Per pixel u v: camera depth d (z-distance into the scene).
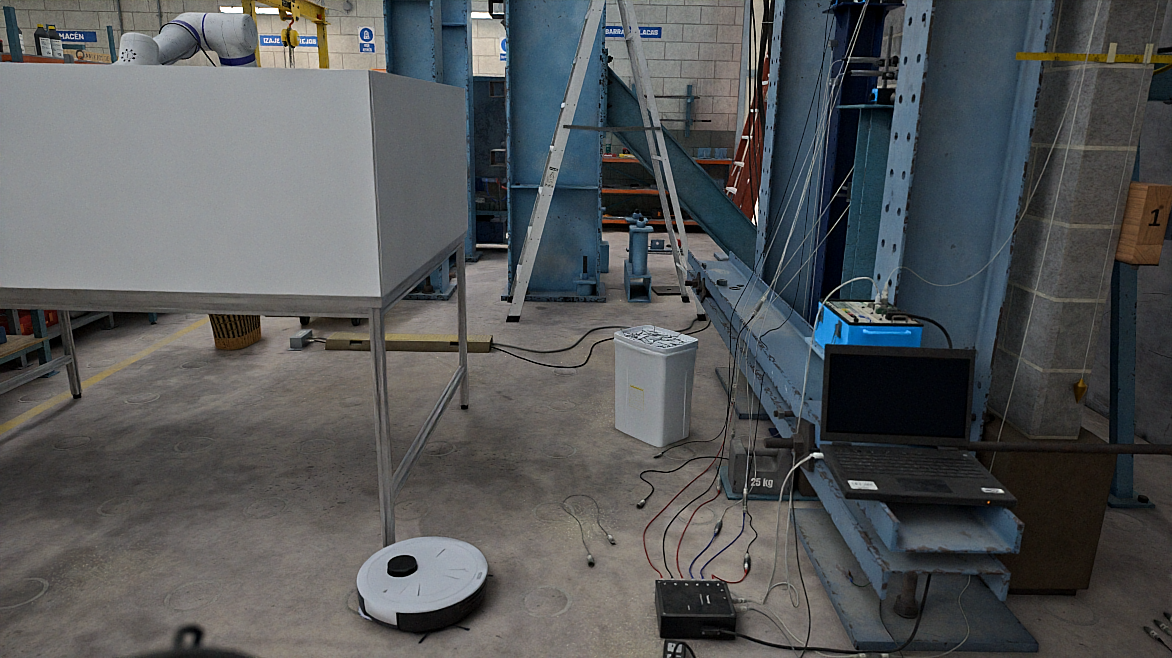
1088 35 1.903
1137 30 1.841
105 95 1.954
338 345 4.353
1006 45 1.988
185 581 2.197
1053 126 2.039
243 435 3.189
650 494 2.751
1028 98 1.978
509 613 2.085
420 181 2.462
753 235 5.638
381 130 2.025
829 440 1.748
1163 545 2.492
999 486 1.560
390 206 2.127
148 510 2.580
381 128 2.025
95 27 8.746
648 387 3.121
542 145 5.456
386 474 2.237
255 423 3.313
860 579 2.222
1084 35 1.918
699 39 8.808
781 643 1.988
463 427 3.316
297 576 2.232
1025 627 2.071
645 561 2.343
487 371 4.044
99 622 2.015
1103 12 1.849
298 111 1.953
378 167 2.007
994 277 2.126
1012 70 2.005
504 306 5.422
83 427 3.236
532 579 2.240
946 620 2.046
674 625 1.978
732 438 2.972
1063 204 1.990
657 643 1.978
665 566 2.319
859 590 2.170
